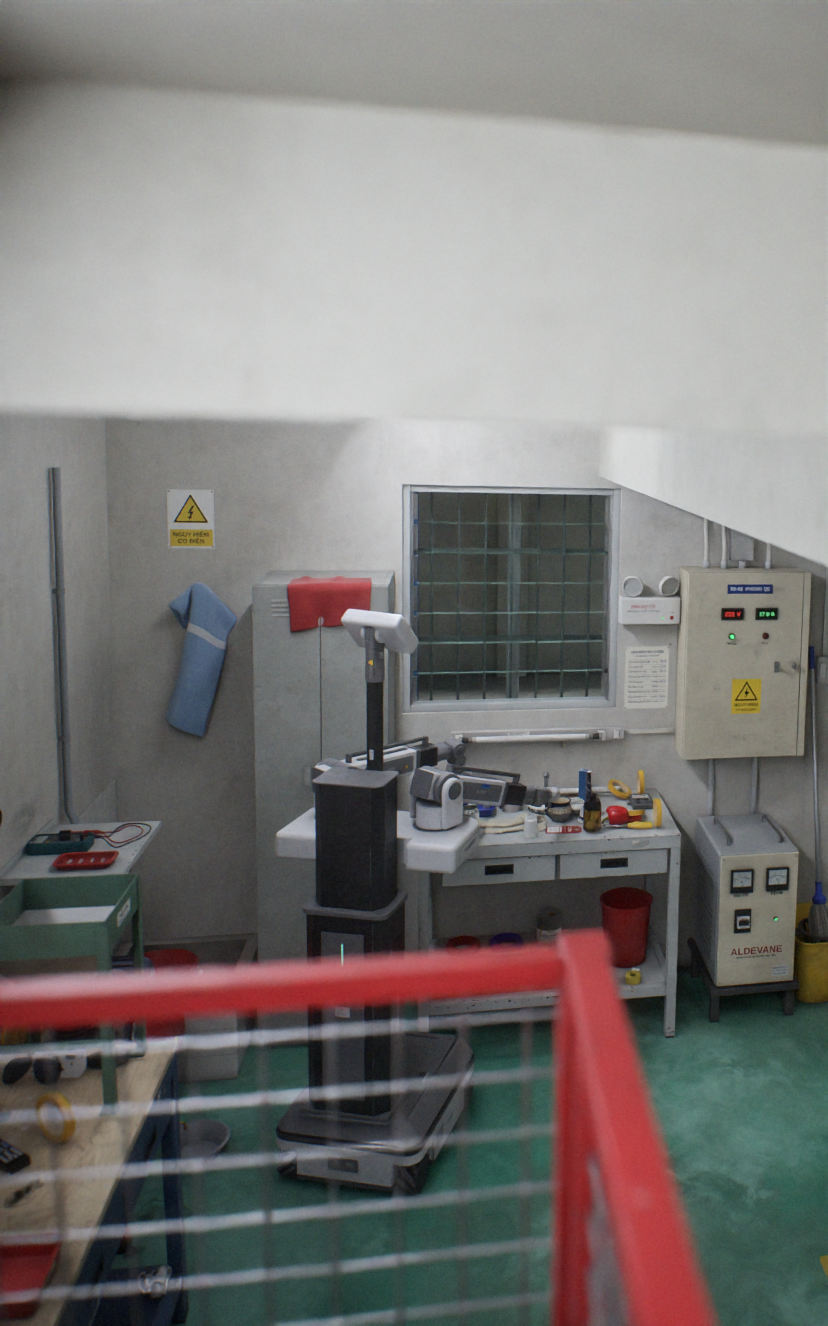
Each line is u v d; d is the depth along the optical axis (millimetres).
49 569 3525
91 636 3939
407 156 735
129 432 4097
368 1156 3300
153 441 4119
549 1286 3008
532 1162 3522
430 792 3421
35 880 2614
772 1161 3562
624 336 780
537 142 752
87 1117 2443
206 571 4214
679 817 4753
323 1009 3276
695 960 4616
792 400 813
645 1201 573
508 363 765
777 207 793
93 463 3949
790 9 534
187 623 4184
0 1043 3004
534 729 4540
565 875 4103
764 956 4380
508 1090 3901
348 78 665
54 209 692
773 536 2007
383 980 815
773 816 4849
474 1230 3212
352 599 3949
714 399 800
